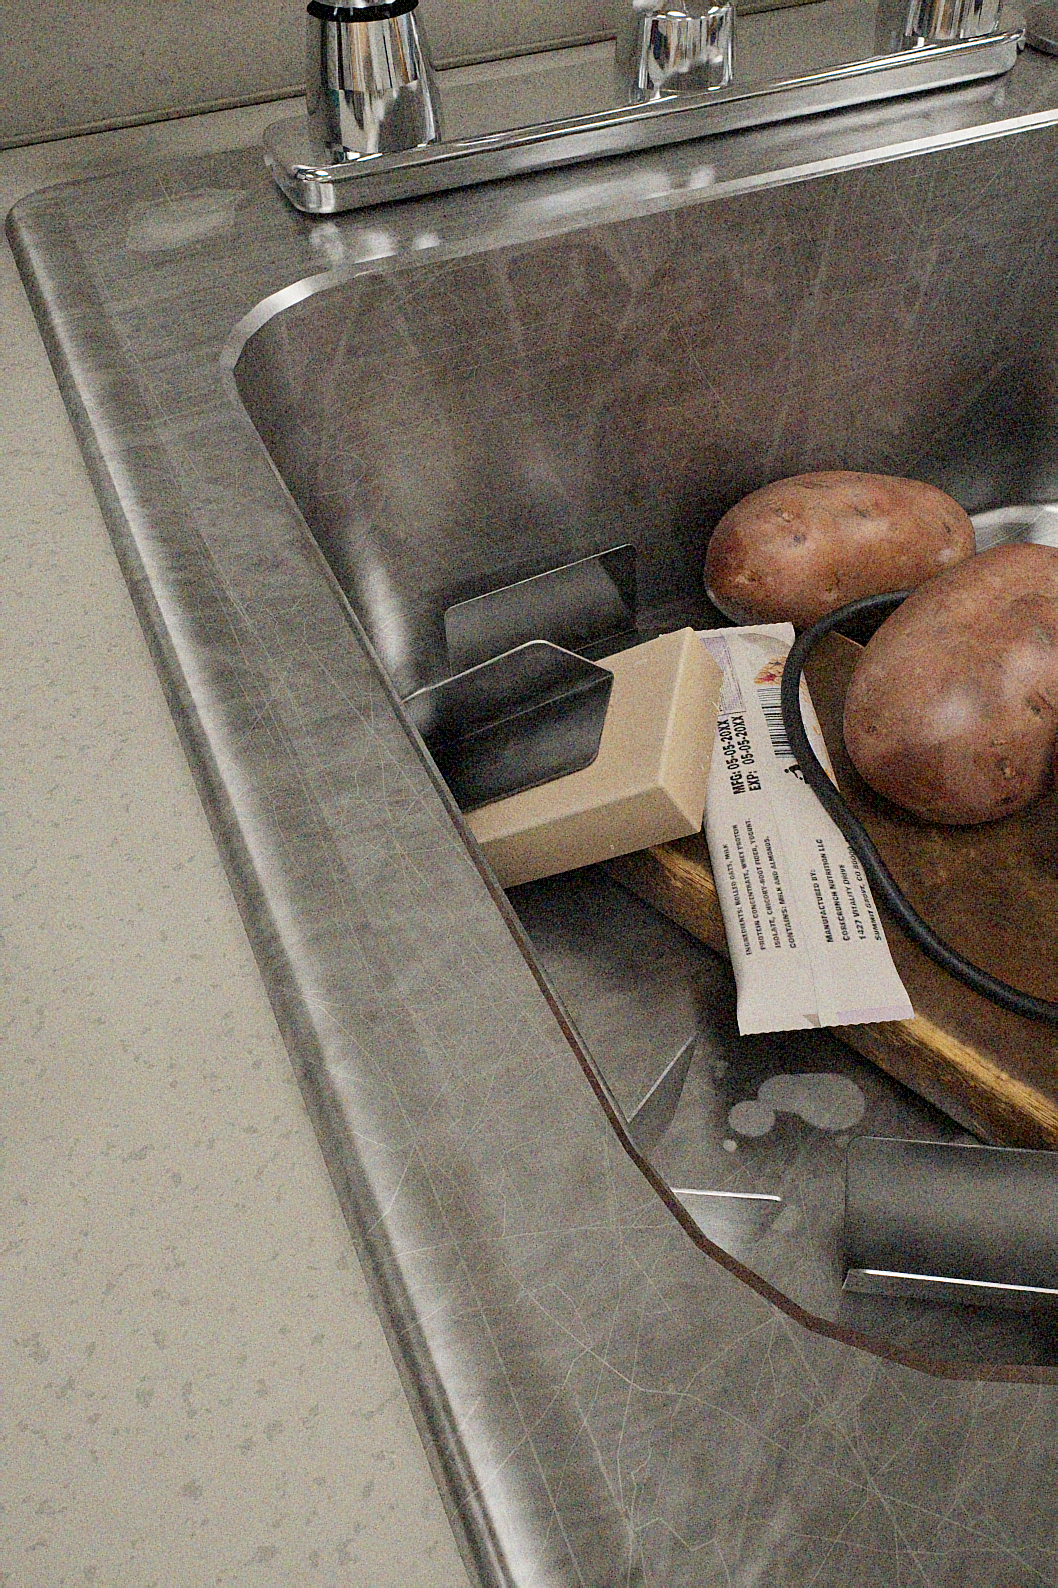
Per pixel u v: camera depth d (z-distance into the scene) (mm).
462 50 449
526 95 381
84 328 315
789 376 421
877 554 401
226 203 369
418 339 358
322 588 243
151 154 403
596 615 448
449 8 438
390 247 345
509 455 395
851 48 400
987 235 417
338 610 238
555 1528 131
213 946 188
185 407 290
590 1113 165
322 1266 154
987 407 468
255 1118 168
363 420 366
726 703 371
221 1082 172
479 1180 159
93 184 377
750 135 392
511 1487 134
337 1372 146
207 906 193
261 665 228
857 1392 141
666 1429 138
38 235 354
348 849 197
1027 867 344
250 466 273
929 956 325
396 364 360
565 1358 144
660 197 363
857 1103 329
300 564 248
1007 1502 133
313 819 201
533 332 372
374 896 191
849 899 322
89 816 207
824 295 406
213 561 250
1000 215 414
